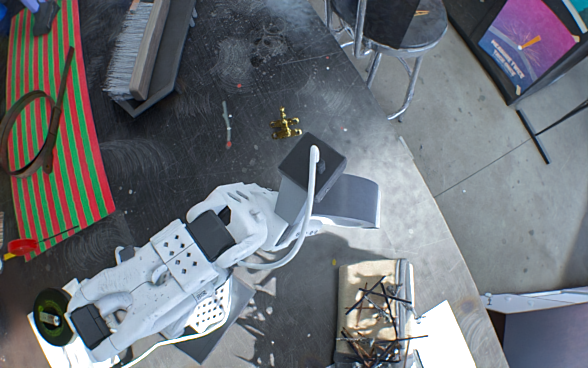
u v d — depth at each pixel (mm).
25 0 447
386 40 665
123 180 462
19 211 448
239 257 230
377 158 464
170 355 403
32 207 450
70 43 527
